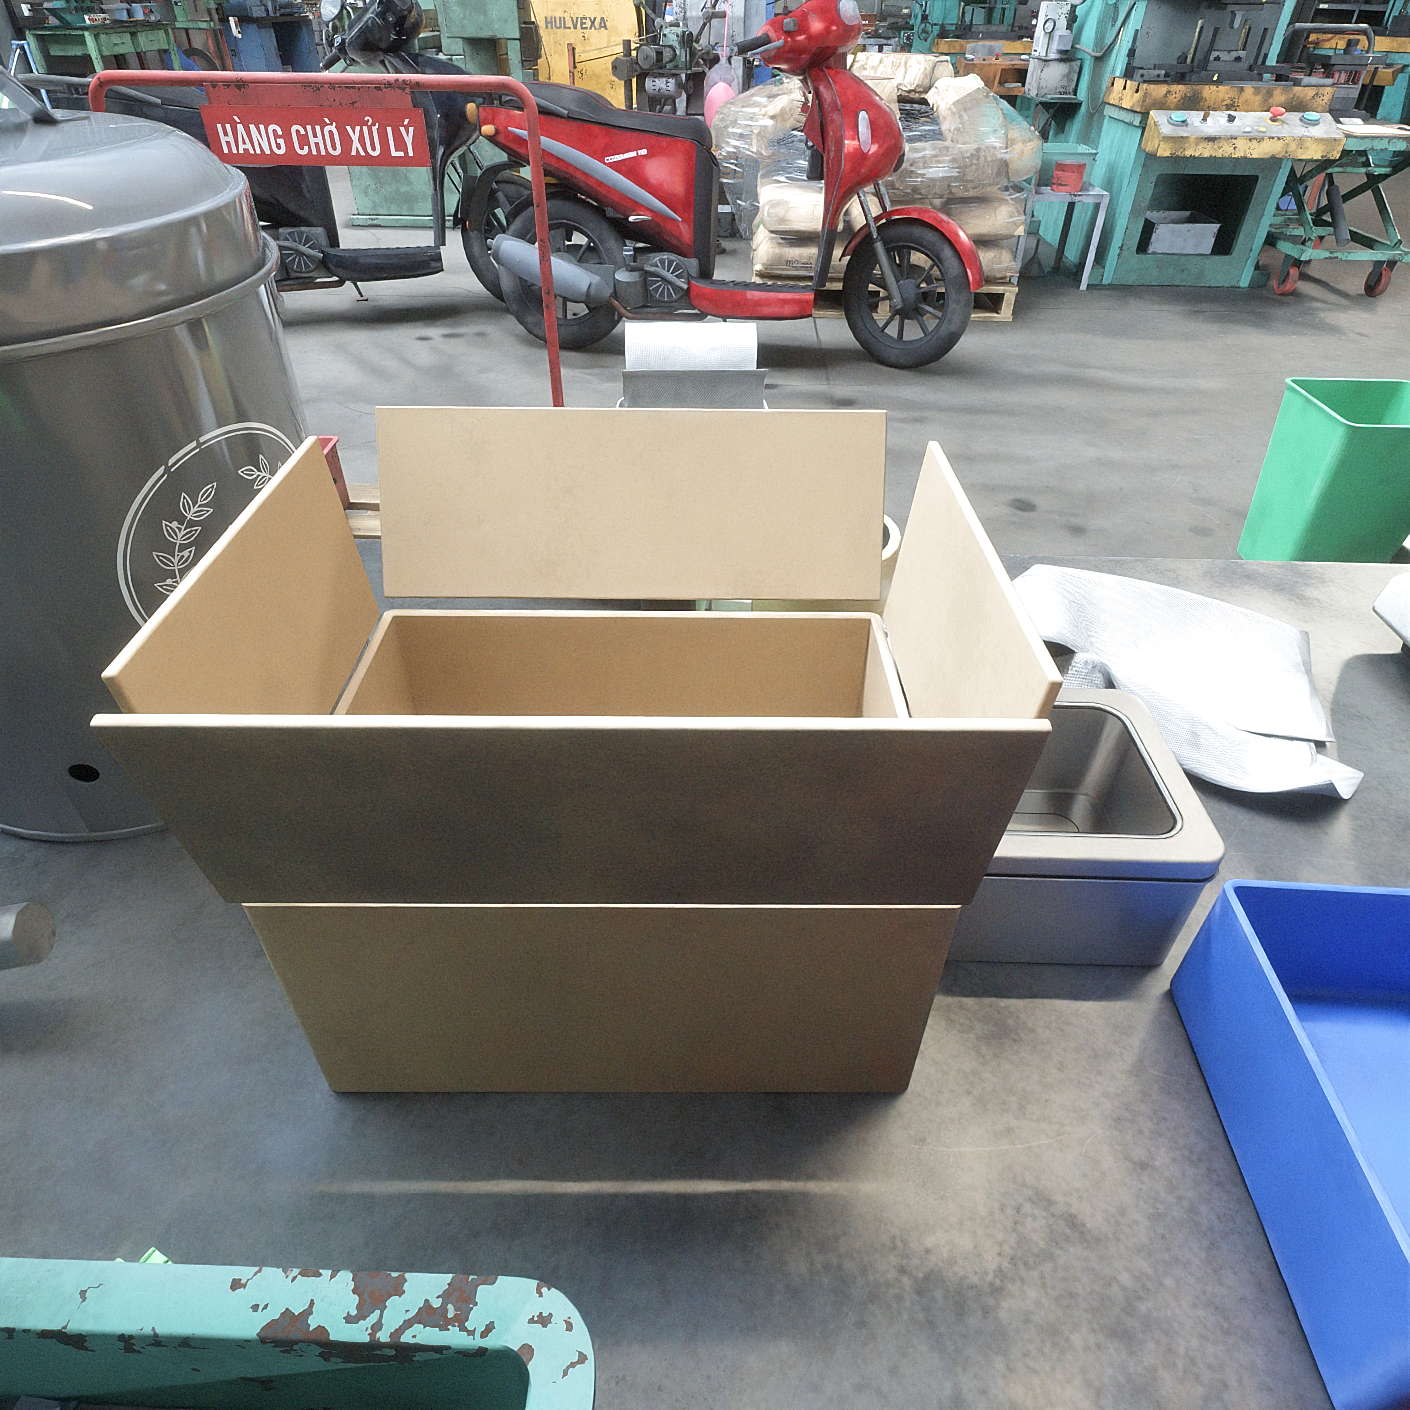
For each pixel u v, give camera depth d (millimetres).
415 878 231
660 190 3063
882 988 272
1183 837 323
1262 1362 251
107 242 286
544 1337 169
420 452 353
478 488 355
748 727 187
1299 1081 262
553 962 263
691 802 206
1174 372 3343
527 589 361
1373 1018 331
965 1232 277
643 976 268
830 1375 248
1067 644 459
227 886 234
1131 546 2287
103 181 291
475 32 4462
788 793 204
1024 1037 328
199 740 189
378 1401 190
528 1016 281
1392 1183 285
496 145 3157
